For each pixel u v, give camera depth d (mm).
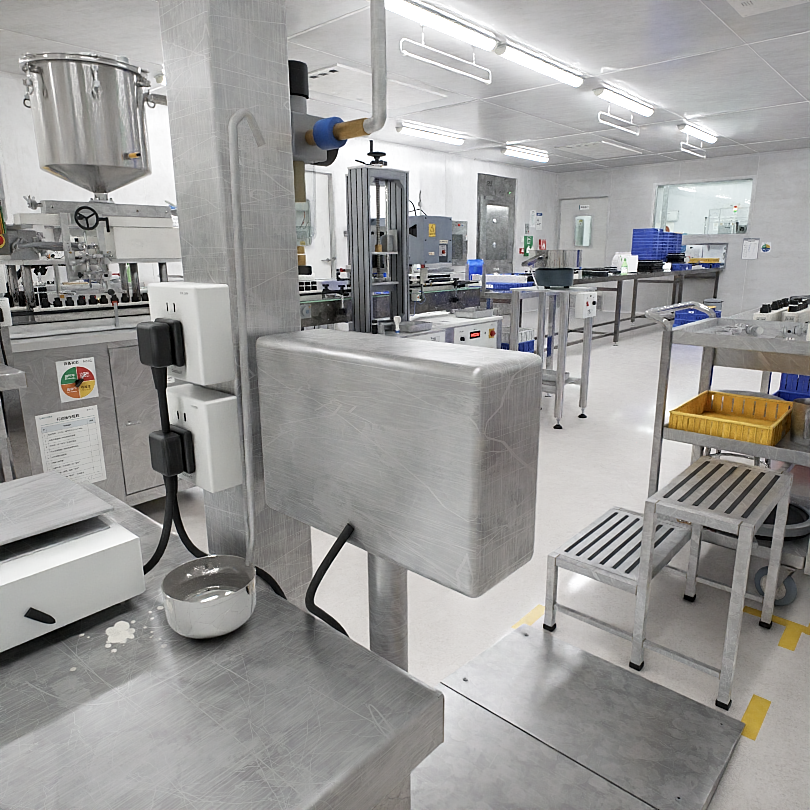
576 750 1306
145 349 523
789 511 2123
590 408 4292
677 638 1742
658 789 1212
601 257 11091
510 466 407
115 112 2229
